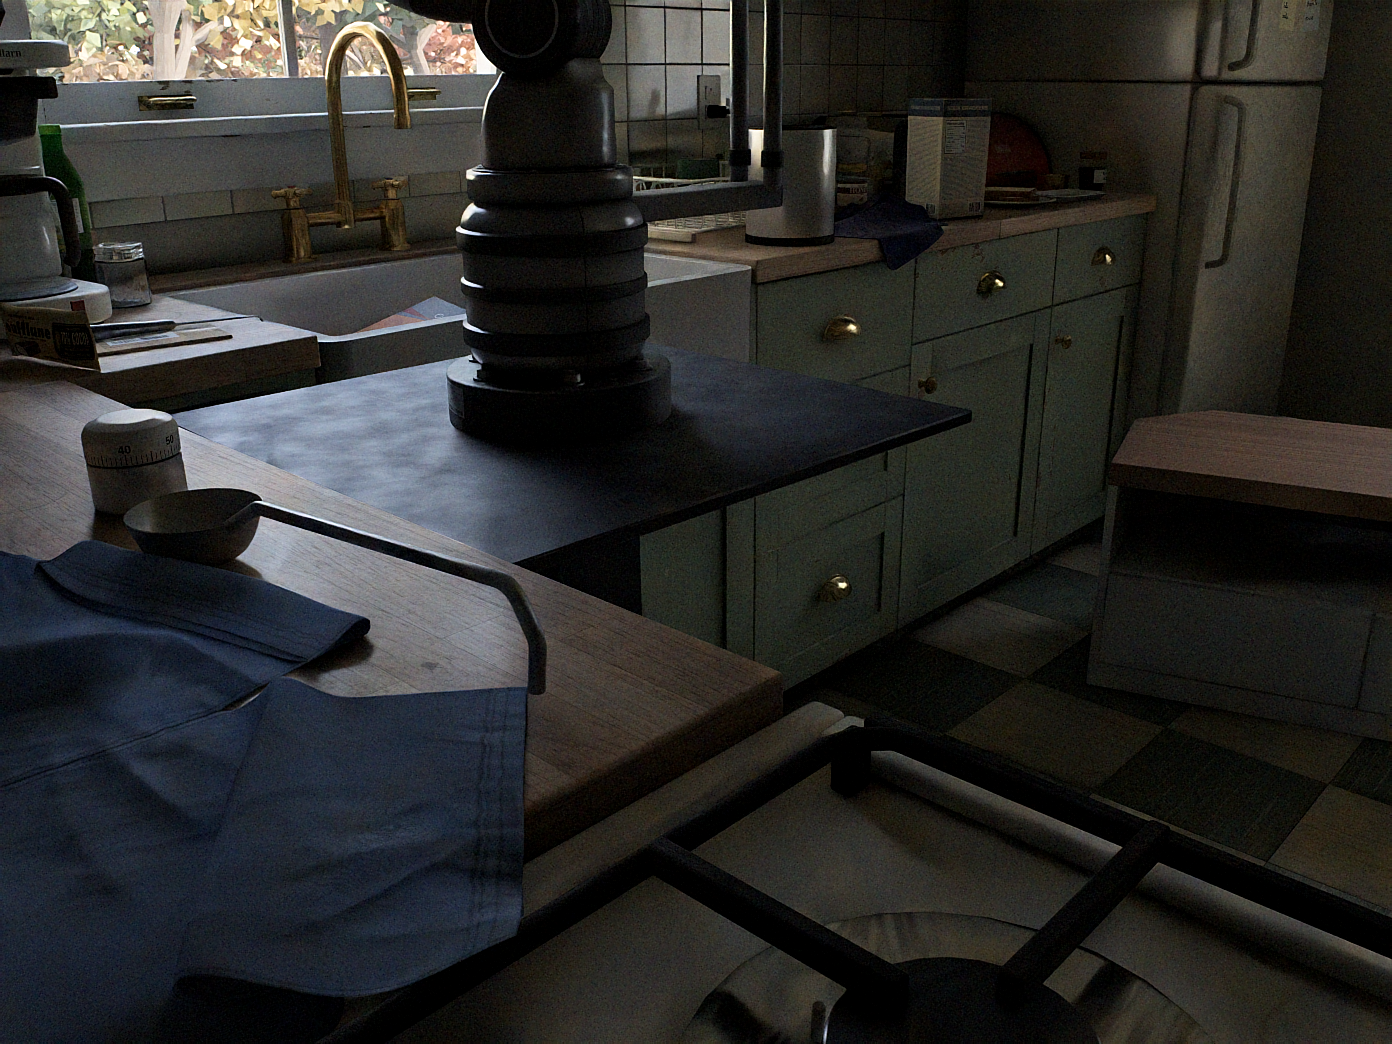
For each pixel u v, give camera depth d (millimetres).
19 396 1122
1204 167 2833
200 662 596
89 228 1619
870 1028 376
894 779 542
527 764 510
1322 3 3133
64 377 1192
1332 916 410
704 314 1821
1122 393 3050
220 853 422
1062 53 2998
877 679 2520
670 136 2556
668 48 2494
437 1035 404
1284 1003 412
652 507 876
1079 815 472
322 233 2035
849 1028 376
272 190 1946
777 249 2003
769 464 970
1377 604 2233
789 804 534
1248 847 1951
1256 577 2361
